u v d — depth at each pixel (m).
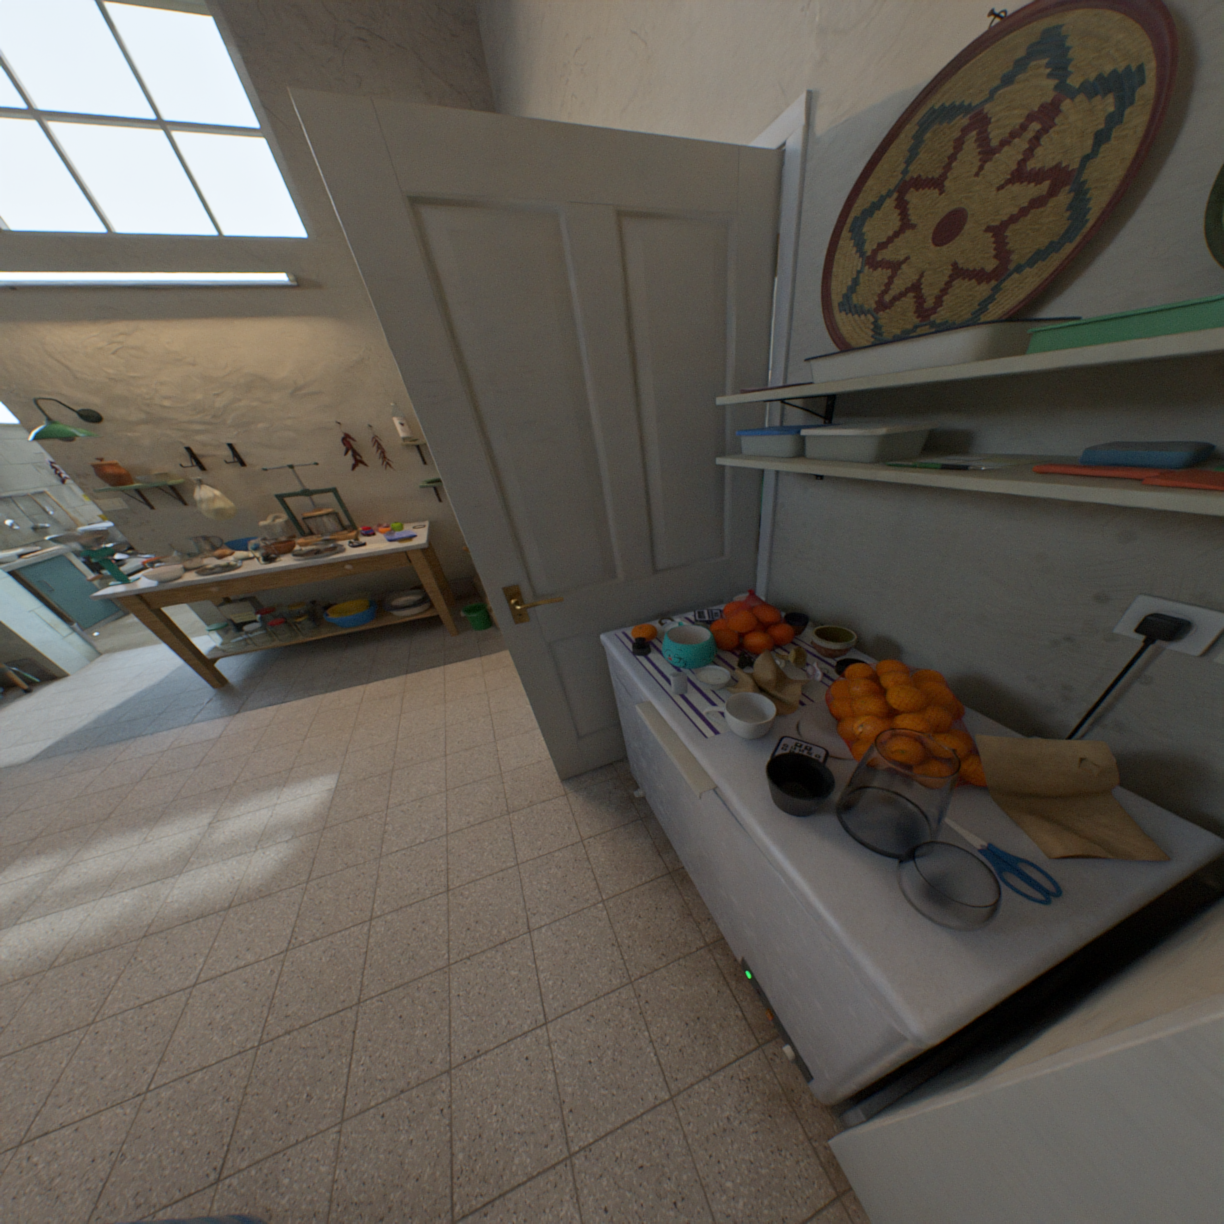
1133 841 0.514
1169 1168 0.205
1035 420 0.617
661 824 1.319
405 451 2.737
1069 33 0.469
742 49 0.832
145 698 2.394
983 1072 0.395
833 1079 0.658
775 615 0.980
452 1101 0.842
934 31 0.575
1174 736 0.595
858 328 0.797
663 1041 0.896
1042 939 0.444
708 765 0.703
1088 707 0.677
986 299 0.613
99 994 1.067
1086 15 0.451
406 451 2.739
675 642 0.913
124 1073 0.924
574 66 1.367
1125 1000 0.302
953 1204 0.413
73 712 2.322
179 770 1.812
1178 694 0.577
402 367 0.771
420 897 1.222
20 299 1.907
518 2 1.552
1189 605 0.533
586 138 0.707
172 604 2.142
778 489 1.165
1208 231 0.423
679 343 0.935
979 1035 0.735
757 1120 0.786
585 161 0.721
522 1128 0.802
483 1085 0.859
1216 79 0.408
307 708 2.160
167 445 2.330
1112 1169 0.235
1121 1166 0.229
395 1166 0.773
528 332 0.819
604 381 0.913
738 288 0.918
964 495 0.738
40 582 3.184
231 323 2.172
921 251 0.667
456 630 2.764
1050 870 0.505
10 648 2.564
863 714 0.686
